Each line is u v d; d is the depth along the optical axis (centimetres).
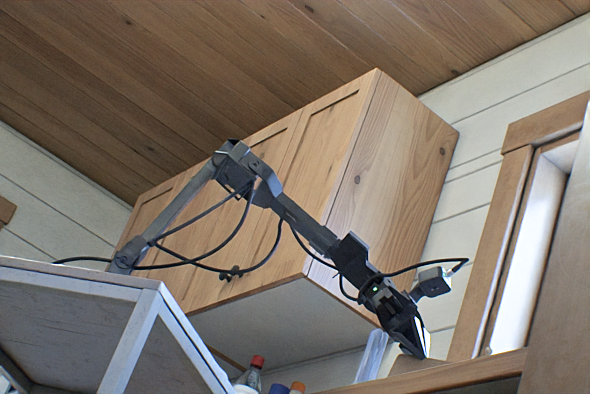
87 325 182.2
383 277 207.4
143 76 415.6
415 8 341.3
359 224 308.0
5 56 433.6
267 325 325.3
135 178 479.0
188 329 172.4
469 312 282.6
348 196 308.3
